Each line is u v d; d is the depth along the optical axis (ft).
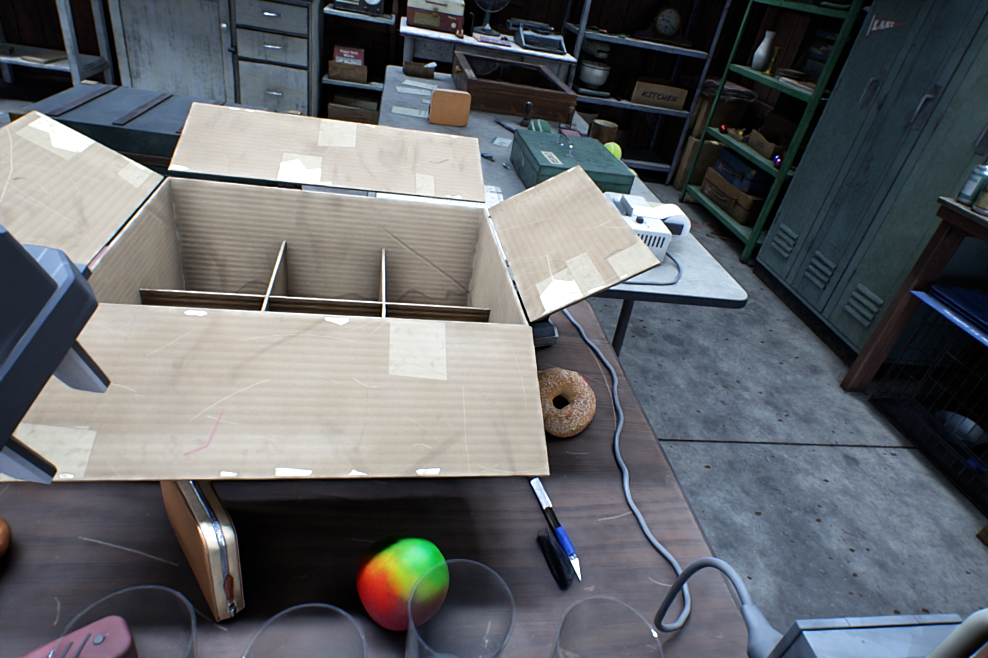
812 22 11.400
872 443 6.746
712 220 12.448
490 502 2.007
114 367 1.407
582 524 1.996
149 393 1.394
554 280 1.892
